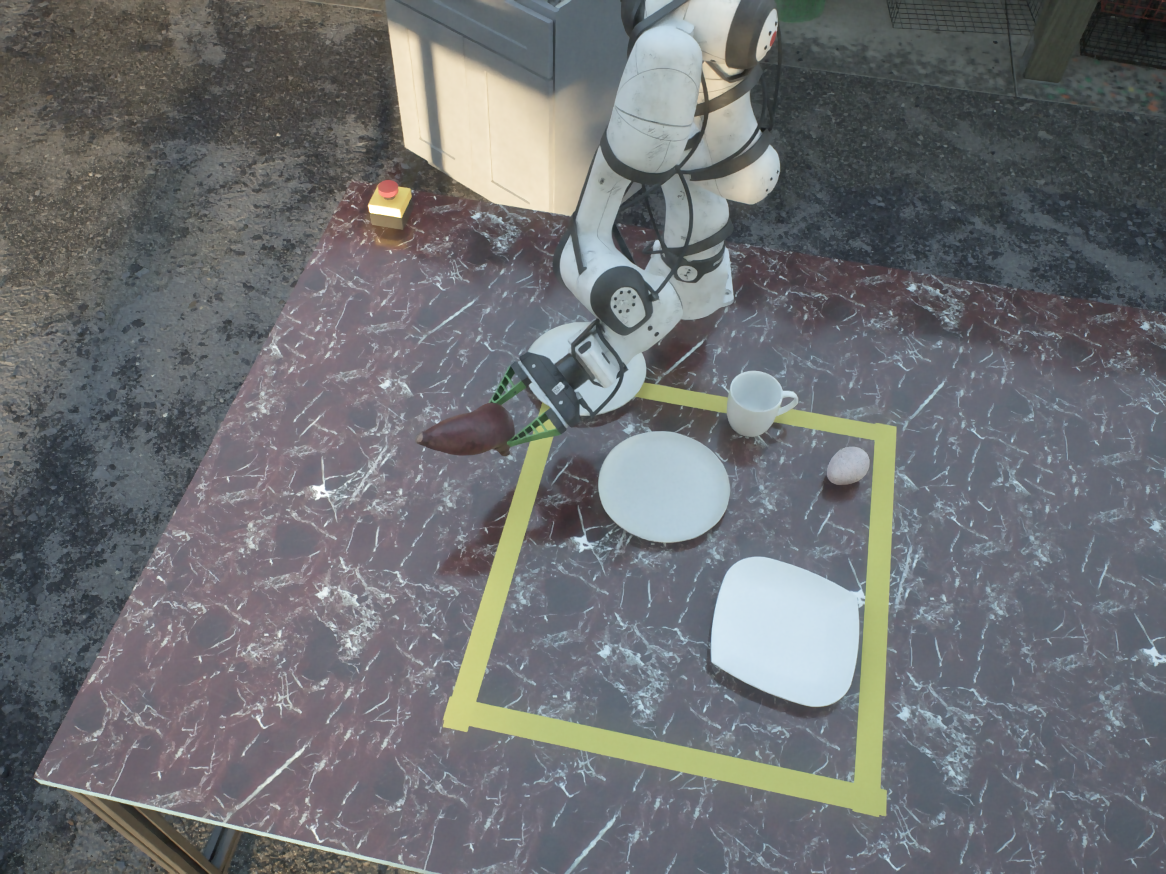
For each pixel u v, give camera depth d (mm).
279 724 1426
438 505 1650
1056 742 1439
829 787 1393
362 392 1786
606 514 1648
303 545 1599
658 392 1803
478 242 2022
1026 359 1873
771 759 1414
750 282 1975
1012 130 3784
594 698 1460
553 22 2628
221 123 3685
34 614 2509
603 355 1504
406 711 1442
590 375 1545
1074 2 3692
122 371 2979
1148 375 1858
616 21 2851
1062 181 3614
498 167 3162
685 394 1802
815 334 1897
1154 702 1479
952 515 1664
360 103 3778
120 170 3516
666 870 1323
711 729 1438
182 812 1351
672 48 1291
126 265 3241
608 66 2945
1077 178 3626
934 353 1876
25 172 3496
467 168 3263
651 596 1561
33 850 2180
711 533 1631
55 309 3119
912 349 1881
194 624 1513
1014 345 1894
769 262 2010
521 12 2651
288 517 1629
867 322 1919
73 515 2682
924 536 1639
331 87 3832
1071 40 3805
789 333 1897
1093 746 1437
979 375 1847
